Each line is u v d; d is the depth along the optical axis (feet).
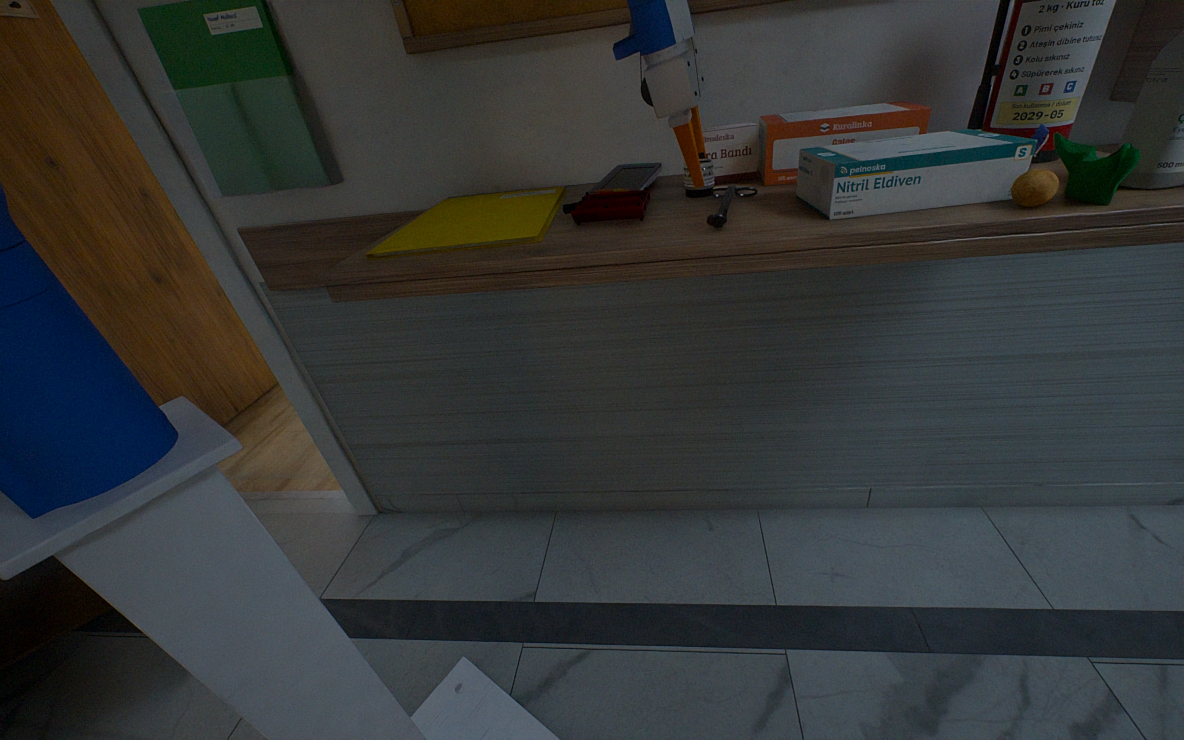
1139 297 3.139
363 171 3.111
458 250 2.061
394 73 2.794
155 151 3.105
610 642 3.573
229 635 1.422
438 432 4.295
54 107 5.007
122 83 2.900
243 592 1.429
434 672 3.527
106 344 1.162
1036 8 2.012
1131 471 3.904
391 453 4.488
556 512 4.709
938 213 1.787
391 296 2.012
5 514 1.112
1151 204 1.625
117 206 5.525
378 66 2.781
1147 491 3.978
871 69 2.598
